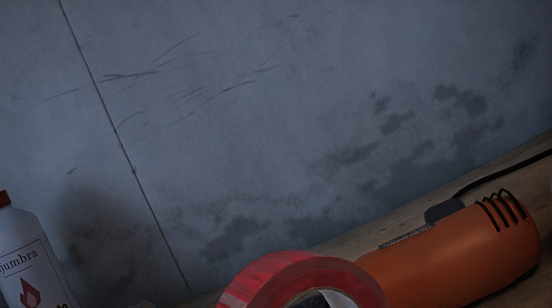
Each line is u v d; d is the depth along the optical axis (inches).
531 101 31.13
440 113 31.61
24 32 33.67
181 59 32.87
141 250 32.93
